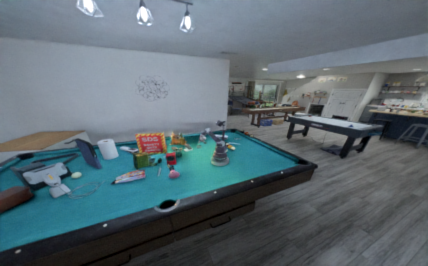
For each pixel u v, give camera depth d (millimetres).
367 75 4938
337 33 1513
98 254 708
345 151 2639
